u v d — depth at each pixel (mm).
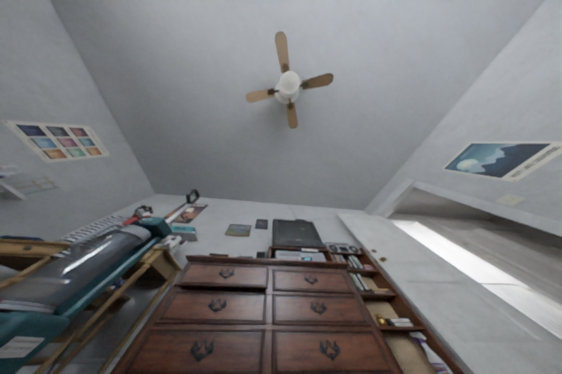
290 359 563
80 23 1256
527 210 1113
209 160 2161
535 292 1451
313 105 1679
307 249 1133
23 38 1082
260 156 2118
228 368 524
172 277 1128
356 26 1270
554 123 1058
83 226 1620
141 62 1426
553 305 1340
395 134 1906
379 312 1083
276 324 664
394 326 890
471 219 3144
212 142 1975
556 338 980
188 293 750
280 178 2389
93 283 413
